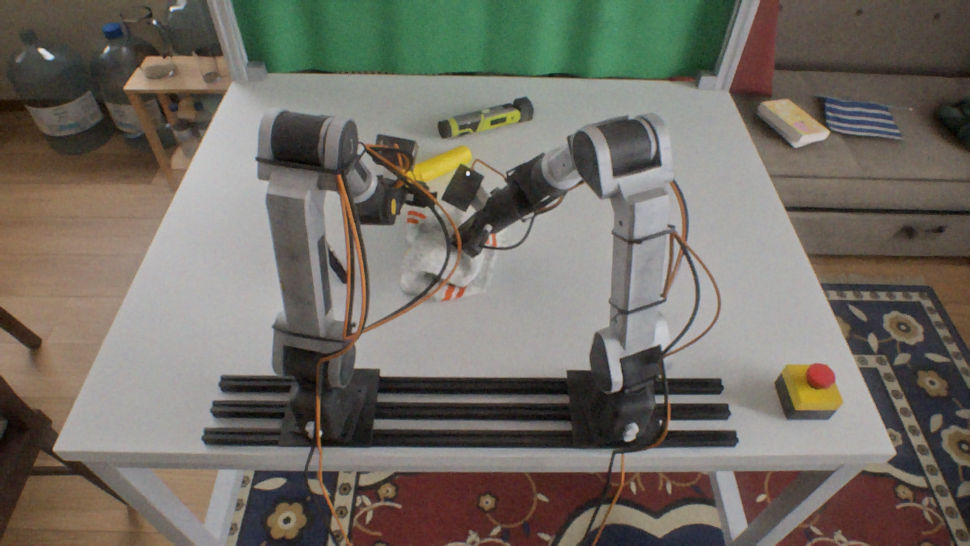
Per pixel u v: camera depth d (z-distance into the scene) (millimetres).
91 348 1888
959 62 2310
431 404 905
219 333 1001
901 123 2072
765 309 1068
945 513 1615
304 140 647
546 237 1169
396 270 1103
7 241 2176
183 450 866
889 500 1637
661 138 669
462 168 988
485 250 1136
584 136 664
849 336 2000
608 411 837
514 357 988
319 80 1505
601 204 1235
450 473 1659
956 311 2088
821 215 2002
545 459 885
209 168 1275
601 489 1642
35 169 2442
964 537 1573
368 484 1631
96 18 2394
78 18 2391
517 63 1524
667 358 793
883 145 1977
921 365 1932
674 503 1620
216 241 1137
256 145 1329
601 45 1483
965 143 1976
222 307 1036
